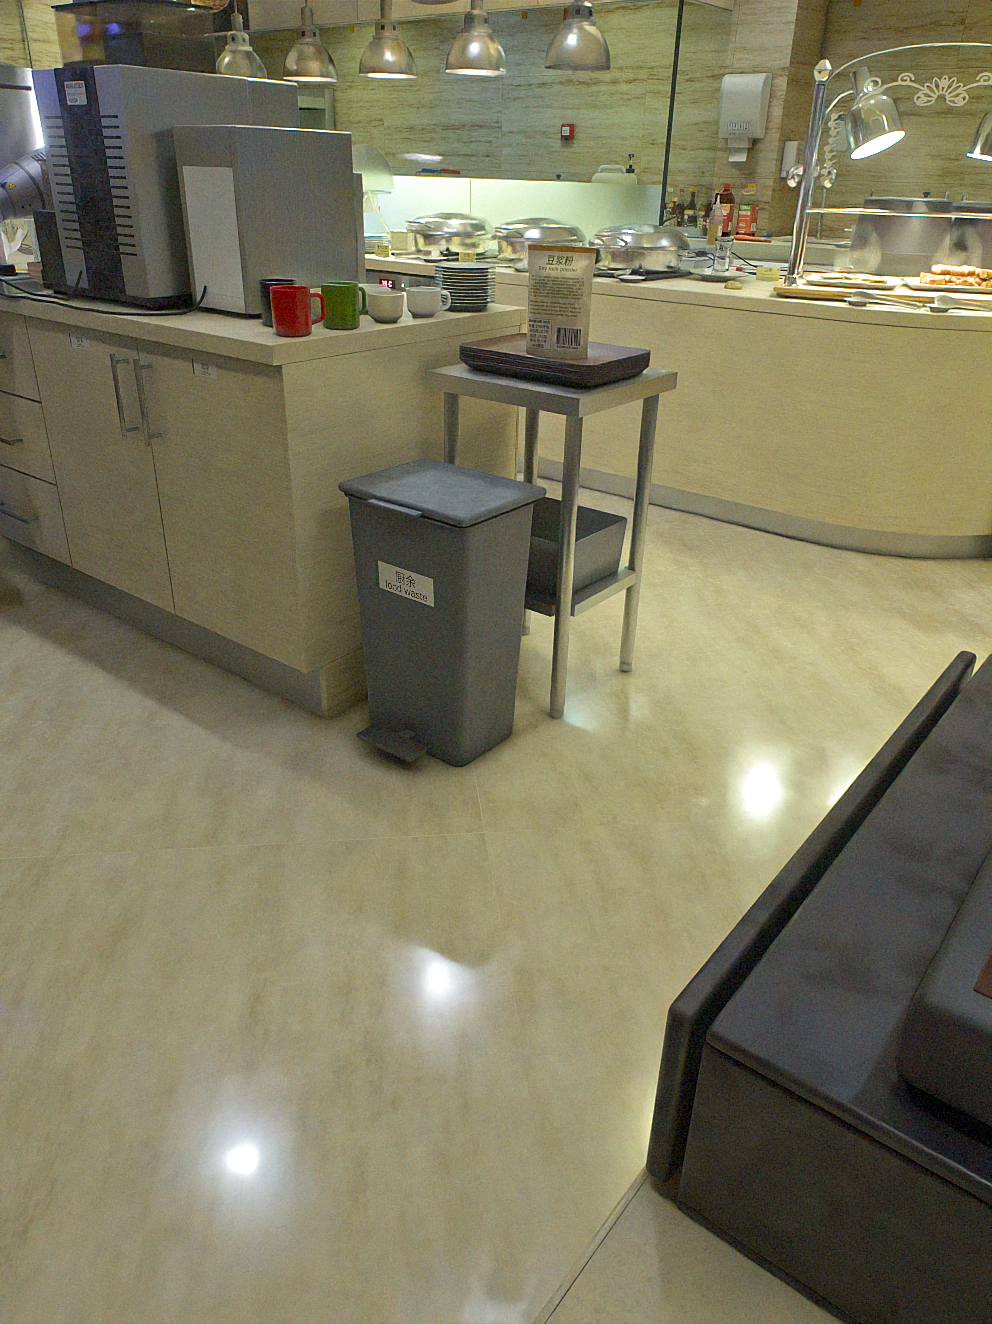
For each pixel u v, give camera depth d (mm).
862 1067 340
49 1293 1161
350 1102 1408
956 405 3201
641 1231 392
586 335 2204
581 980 1630
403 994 1593
